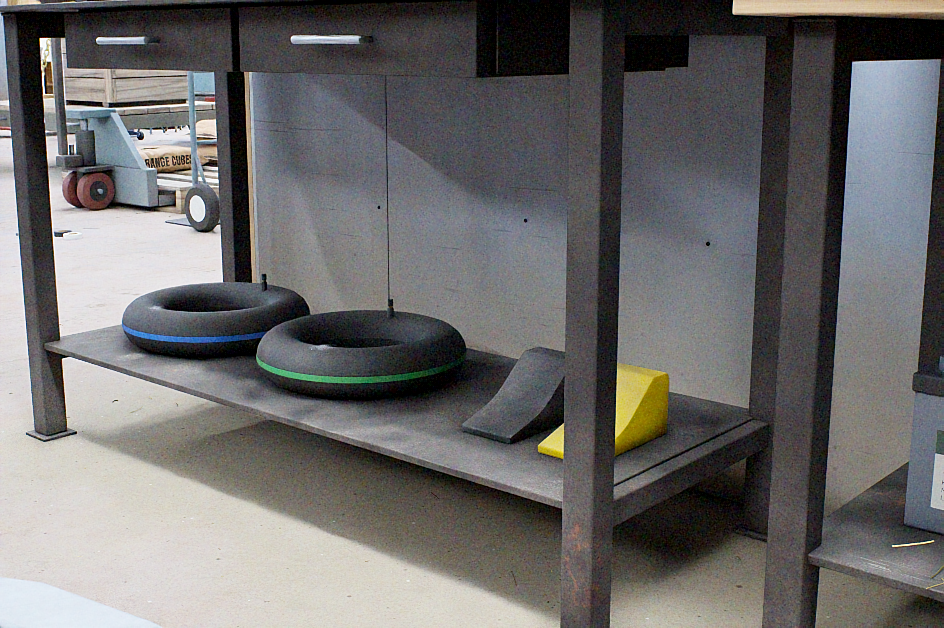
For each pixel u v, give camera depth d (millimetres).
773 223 1890
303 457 2383
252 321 2332
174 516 2087
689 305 2134
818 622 1703
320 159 2694
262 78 2777
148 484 2236
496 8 1601
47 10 2234
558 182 2277
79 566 1887
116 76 6653
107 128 5799
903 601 1764
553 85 2248
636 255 2190
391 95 2521
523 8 1639
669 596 1788
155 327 2320
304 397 2083
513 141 2331
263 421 2605
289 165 2765
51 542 1976
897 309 1887
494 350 2450
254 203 2870
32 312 2437
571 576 1616
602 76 1459
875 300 1908
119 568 1881
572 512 1597
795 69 1347
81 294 3885
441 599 1781
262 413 2011
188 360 2320
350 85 2595
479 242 2429
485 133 2373
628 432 1803
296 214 2776
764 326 1930
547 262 2325
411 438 1871
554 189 2286
